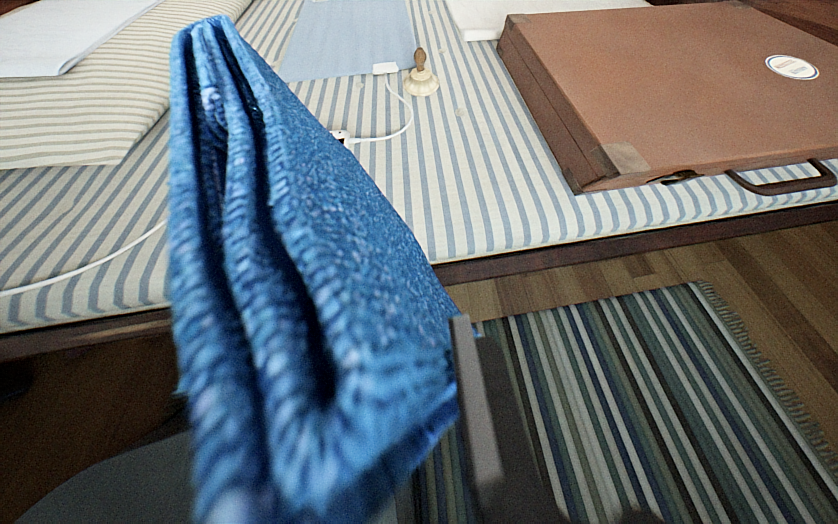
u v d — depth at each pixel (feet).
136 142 1.511
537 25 1.924
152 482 1.049
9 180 1.438
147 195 1.382
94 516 0.996
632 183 1.314
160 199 1.368
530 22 1.954
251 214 0.198
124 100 1.567
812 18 1.984
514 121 1.768
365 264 0.200
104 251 1.193
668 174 1.234
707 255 2.275
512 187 1.428
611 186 1.305
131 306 1.136
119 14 2.023
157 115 1.653
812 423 1.616
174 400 1.665
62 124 1.427
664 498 1.421
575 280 2.138
